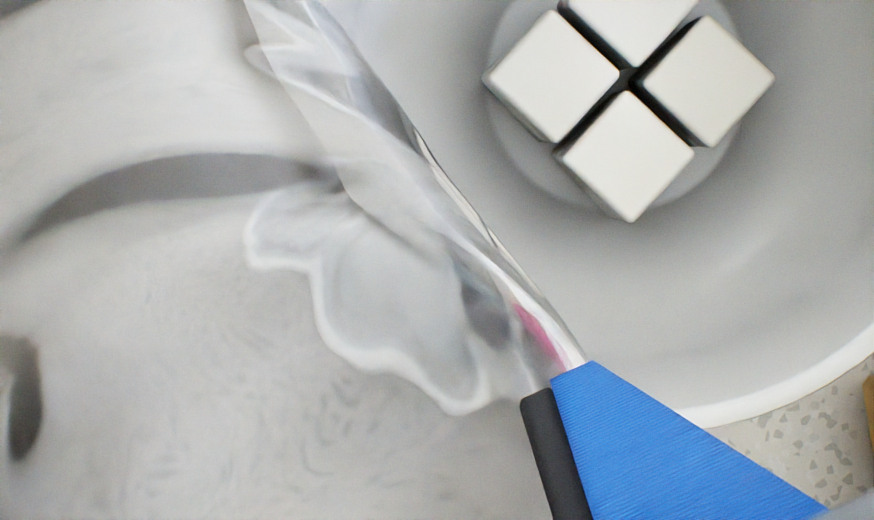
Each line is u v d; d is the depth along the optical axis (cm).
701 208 33.2
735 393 29.4
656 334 32.0
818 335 30.0
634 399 9.1
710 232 32.9
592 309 32.4
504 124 33.2
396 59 32.1
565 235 33.0
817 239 32.1
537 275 32.6
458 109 32.8
